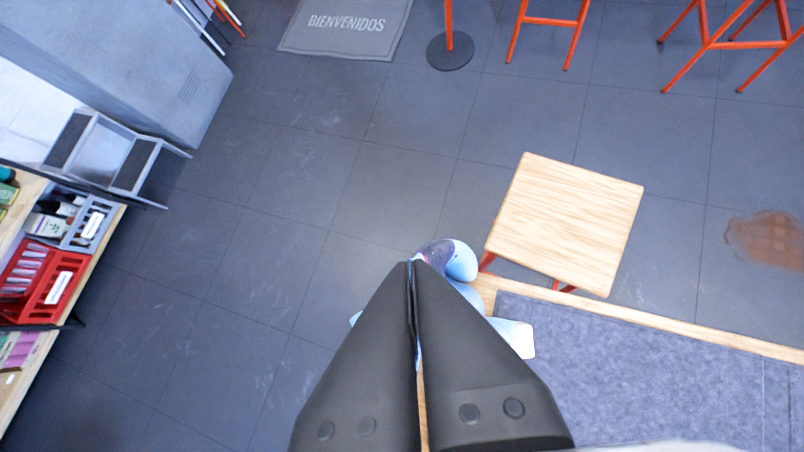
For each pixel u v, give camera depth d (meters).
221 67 2.106
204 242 1.887
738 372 0.421
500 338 0.091
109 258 1.983
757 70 1.437
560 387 0.452
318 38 2.178
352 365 0.091
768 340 1.263
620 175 1.549
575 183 0.833
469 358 0.085
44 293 1.807
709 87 1.590
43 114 1.727
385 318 0.106
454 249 0.260
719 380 0.422
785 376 0.411
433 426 0.074
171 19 1.749
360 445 0.071
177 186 2.046
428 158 1.769
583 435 0.432
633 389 0.436
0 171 1.531
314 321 1.626
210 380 1.640
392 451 0.069
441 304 0.108
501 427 0.069
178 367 1.693
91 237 1.798
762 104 1.521
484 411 0.072
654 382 0.434
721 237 1.394
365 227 1.722
